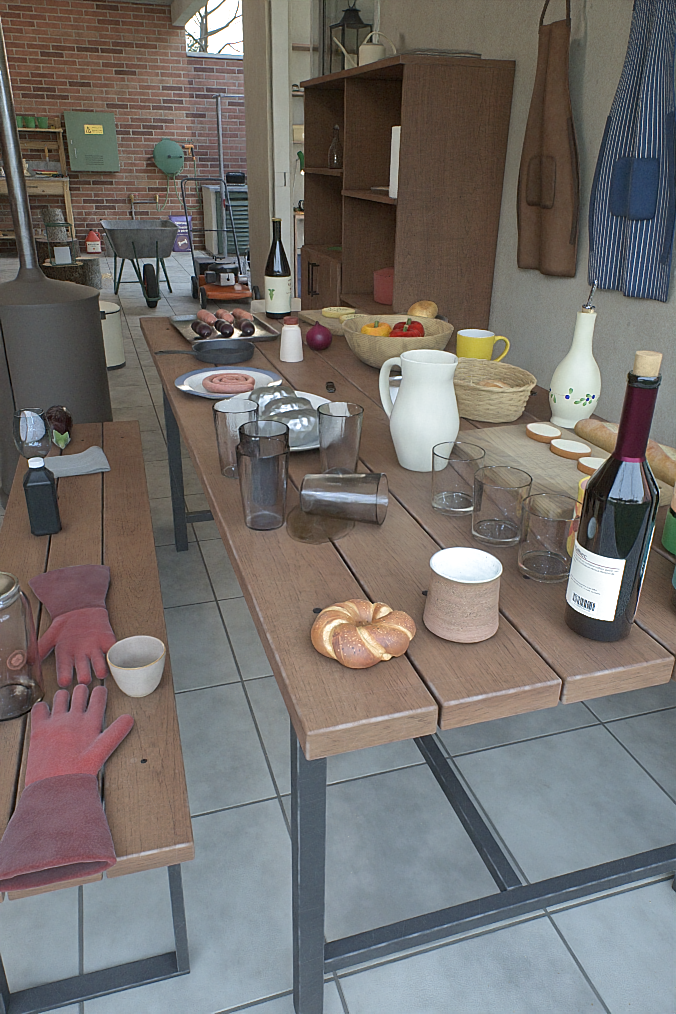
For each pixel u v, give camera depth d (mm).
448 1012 1220
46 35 8652
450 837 1525
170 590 2353
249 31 6054
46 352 2555
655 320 2078
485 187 2716
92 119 8883
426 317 1997
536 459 1305
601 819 1573
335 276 3343
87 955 1297
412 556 1029
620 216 2121
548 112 2297
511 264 2741
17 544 1670
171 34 8999
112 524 1764
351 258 3293
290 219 6188
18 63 8678
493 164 2691
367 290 3374
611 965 1295
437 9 3062
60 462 2087
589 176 2276
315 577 974
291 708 768
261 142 6099
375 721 735
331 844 1505
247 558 1017
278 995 1242
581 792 1638
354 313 2413
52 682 1244
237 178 9447
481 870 1457
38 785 1011
